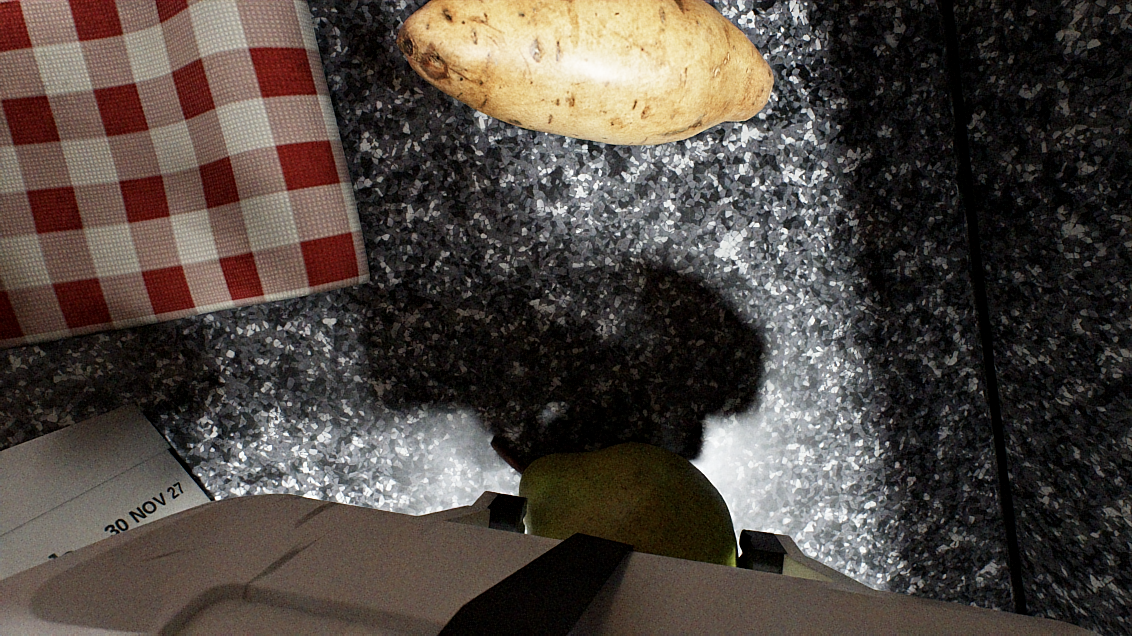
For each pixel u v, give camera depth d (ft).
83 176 0.534
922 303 0.631
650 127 0.465
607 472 0.485
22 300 0.546
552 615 0.198
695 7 0.443
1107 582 0.568
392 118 0.563
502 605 0.200
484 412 0.613
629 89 0.429
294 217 0.524
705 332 0.618
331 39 0.549
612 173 0.587
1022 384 0.612
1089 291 0.511
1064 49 0.482
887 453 0.654
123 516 0.501
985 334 0.685
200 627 0.242
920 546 0.675
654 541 0.425
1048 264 0.545
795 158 0.598
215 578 0.270
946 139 0.607
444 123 0.568
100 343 0.574
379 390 0.601
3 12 0.509
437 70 0.417
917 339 0.637
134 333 0.575
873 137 0.601
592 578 0.261
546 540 0.359
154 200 0.538
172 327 0.577
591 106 0.436
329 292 0.583
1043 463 0.611
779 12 0.576
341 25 0.548
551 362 0.610
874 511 0.664
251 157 0.508
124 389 0.582
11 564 0.405
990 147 0.579
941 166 0.610
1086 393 0.539
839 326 0.628
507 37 0.399
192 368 0.584
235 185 0.516
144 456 0.555
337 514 0.361
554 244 0.593
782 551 0.447
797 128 0.594
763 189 0.600
